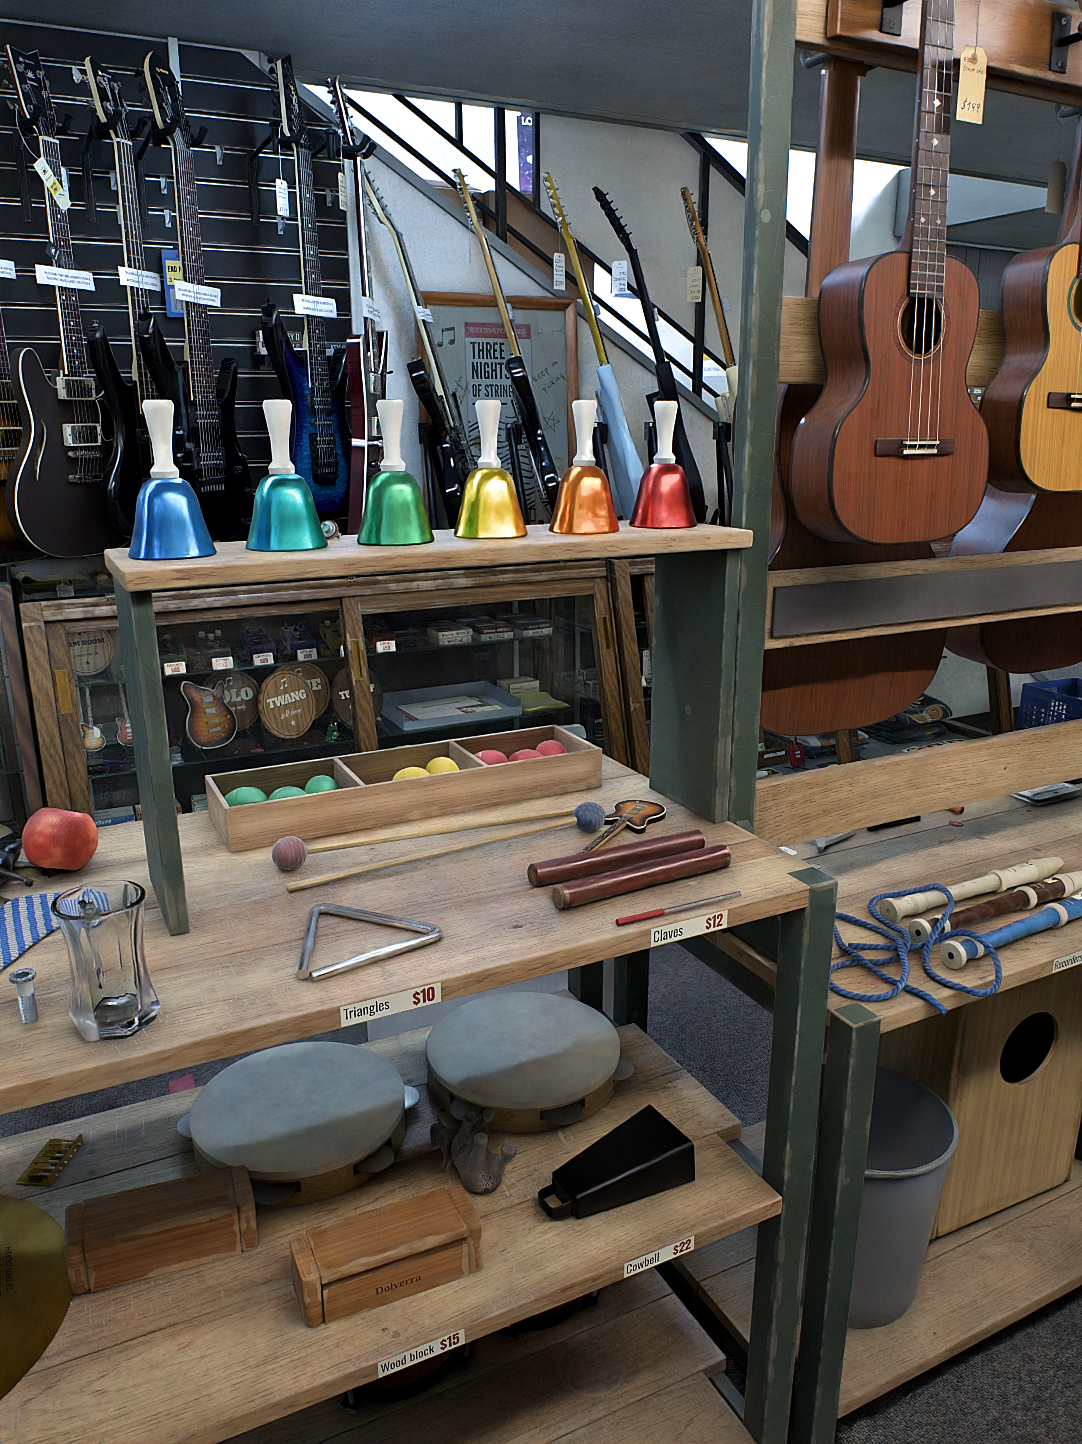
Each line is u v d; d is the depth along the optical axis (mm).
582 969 1512
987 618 1389
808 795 1323
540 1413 1286
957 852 1558
